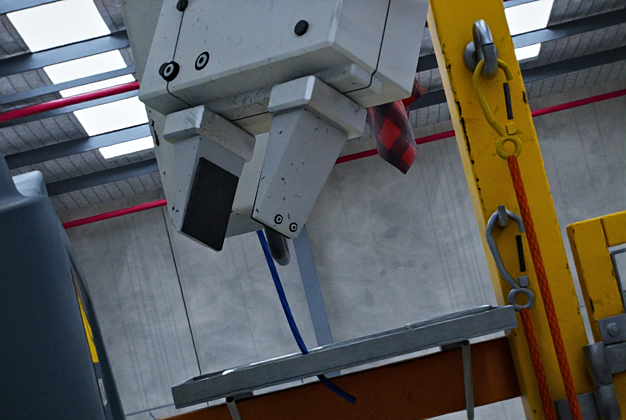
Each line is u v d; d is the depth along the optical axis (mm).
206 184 610
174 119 625
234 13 612
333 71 576
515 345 1935
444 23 1960
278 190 572
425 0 599
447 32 1959
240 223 1572
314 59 573
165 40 641
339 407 1999
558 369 1928
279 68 585
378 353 1768
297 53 572
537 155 1947
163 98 631
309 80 571
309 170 579
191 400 1767
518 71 1956
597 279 1936
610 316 1932
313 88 570
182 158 616
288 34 579
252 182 1457
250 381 1767
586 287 1936
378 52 576
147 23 1468
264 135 1460
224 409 2000
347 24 566
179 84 619
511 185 1945
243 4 610
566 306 1934
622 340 1927
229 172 619
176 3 647
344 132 585
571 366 1928
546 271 1937
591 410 1913
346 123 580
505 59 1956
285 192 574
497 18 1960
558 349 1872
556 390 1927
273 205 572
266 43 587
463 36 1959
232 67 597
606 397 1891
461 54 1957
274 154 574
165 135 625
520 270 1917
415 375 2000
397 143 1833
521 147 1892
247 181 1457
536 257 1879
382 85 581
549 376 1928
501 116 1951
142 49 1467
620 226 1940
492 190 1945
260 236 1905
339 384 2001
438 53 2006
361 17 572
